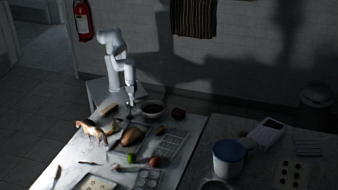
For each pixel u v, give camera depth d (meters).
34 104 4.408
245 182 2.153
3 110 4.341
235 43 3.845
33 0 5.980
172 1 3.721
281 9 3.513
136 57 4.343
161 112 2.587
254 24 3.674
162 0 3.863
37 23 6.172
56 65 5.089
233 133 2.485
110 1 4.071
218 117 2.621
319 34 3.518
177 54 4.141
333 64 3.623
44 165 3.621
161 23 4.006
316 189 2.093
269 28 3.646
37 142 3.884
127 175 2.232
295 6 3.457
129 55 4.361
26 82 4.787
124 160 2.330
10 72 4.995
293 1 3.440
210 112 4.157
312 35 3.544
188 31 3.838
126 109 2.736
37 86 4.705
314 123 3.685
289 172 2.194
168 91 4.447
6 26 4.939
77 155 2.382
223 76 4.094
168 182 2.177
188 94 4.374
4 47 4.891
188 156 2.335
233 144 2.182
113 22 4.198
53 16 6.048
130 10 4.047
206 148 2.384
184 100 4.350
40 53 5.370
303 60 3.701
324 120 3.681
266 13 3.579
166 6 3.883
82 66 4.685
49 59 5.225
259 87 4.019
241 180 2.166
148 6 3.951
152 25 4.054
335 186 2.104
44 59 5.230
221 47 3.920
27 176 3.517
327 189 2.090
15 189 3.399
